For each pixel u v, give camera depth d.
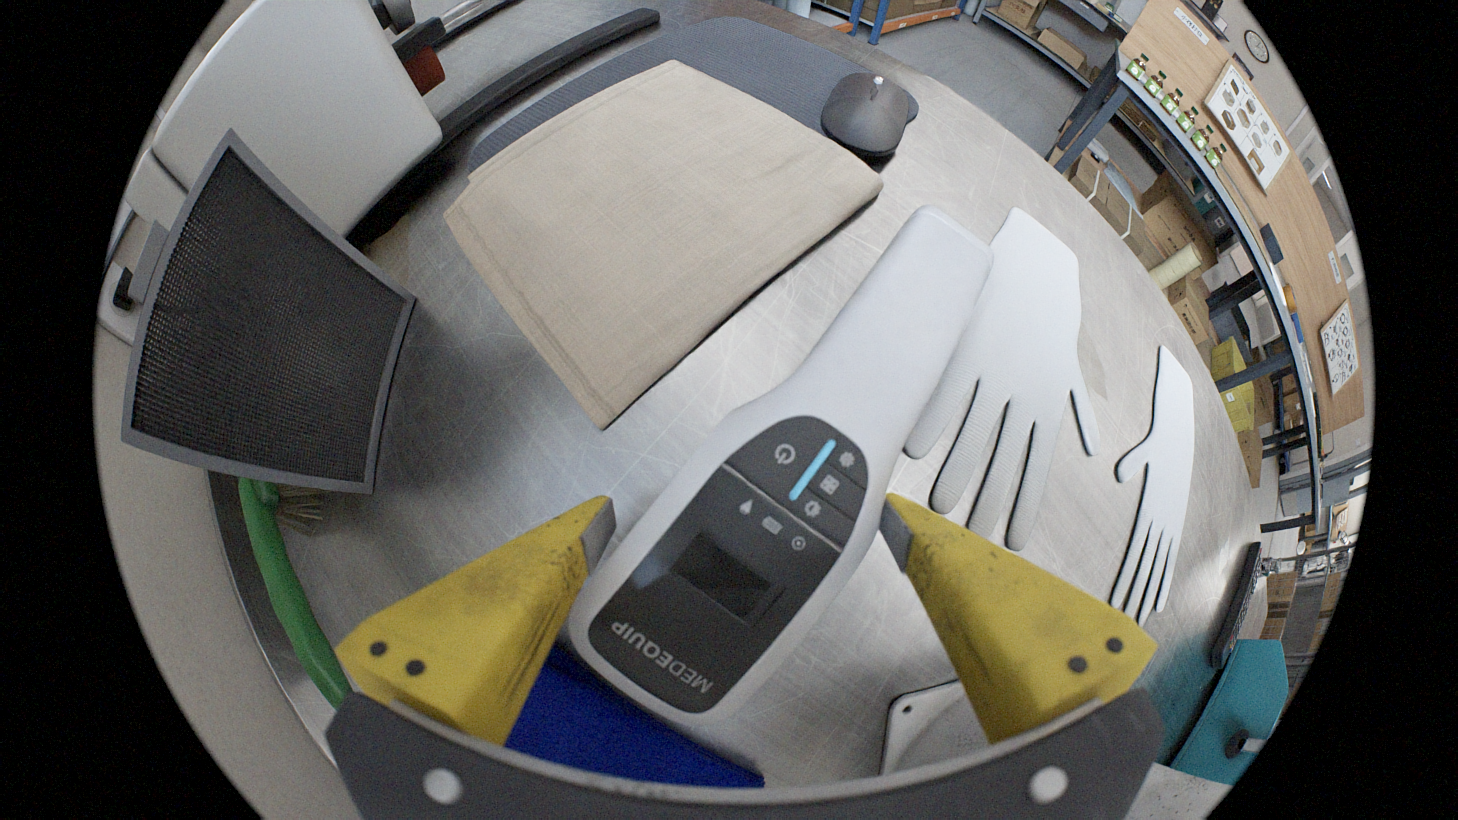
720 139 0.214
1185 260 0.788
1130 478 0.169
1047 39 1.514
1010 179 0.232
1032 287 0.198
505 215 0.198
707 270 0.188
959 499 0.167
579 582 0.100
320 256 0.112
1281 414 0.926
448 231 0.206
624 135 0.214
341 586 0.143
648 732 0.129
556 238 0.192
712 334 0.189
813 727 0.140
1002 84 1.549
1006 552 0.083
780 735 0.139
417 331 0.187
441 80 0.196
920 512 0.113
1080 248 0.219
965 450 0.172
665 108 0.222
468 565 0.082
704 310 0.182
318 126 0.110
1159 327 0.206
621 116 0.220
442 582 0.072
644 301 0.183
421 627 0.055
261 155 0.080
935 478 0.173
